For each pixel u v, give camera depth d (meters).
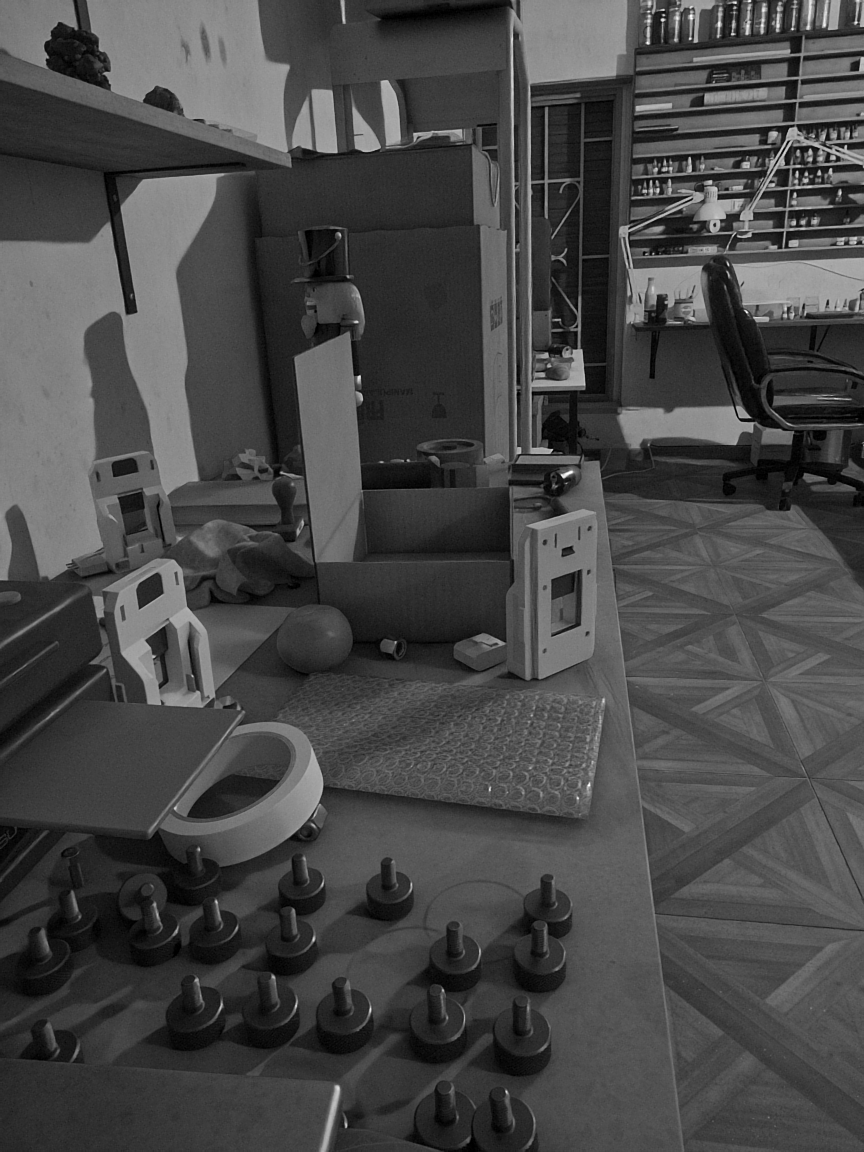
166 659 0.619
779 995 1.383
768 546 3.431
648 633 2.711
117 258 1.114
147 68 1.186
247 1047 0.370
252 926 0.438
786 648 2.563
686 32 4.108
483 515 0.954
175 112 0.877
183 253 1.303
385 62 1.868
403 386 1.573
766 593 2.972
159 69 1.220
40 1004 0.397
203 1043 0.369
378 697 0.662
